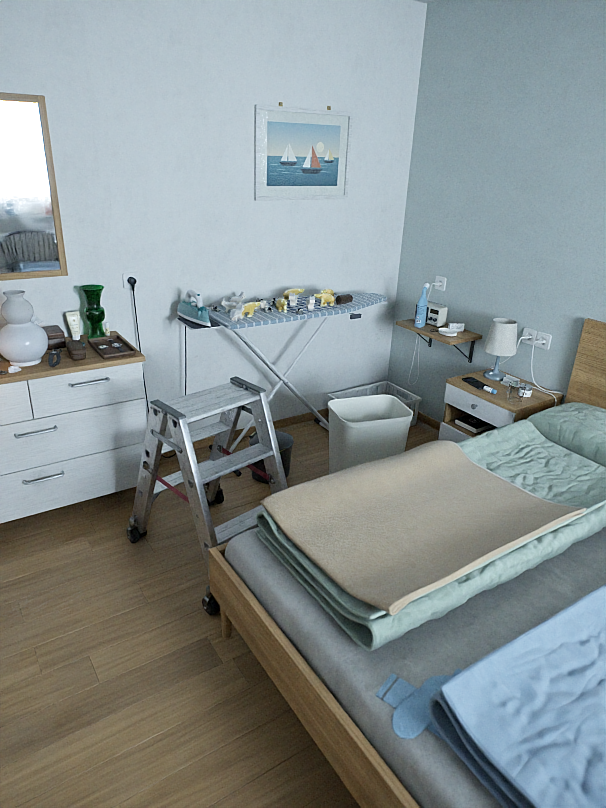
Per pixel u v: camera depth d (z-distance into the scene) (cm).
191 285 310.5
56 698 191.3
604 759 115.7
